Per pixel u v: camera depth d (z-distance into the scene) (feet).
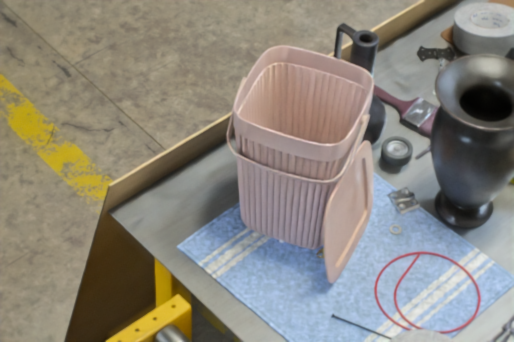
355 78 7.780
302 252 8.089
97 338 10.546
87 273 9.028
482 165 7.714
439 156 7.857
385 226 8.247
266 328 7.728
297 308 7.813
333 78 7.851
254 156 7.594
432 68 9.213
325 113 8.041
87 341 10.418
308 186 7.606
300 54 7.821
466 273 8.019
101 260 9.005
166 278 8.466
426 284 7.961
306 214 7.788
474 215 8.263
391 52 9.304
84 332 10.155
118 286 9.774
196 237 8.137
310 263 8.036
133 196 8.353
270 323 7.735
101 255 8.918
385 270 8.020
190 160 8.574
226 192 8.402
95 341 10.577
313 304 7.836
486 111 8.138
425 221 8.284
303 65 7.874
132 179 8.124
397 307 7.821
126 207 8.292
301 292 7.890
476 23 9.373
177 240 8.134
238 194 8.395
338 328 7.728
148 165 8.114
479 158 7.685
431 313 7.821
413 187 8.485
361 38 8.249
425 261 8.076
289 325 7.730
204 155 8.602
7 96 12.863
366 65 8.222
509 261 8.115
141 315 10.884
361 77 7.749
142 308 10.730
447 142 7.744
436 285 7.958
